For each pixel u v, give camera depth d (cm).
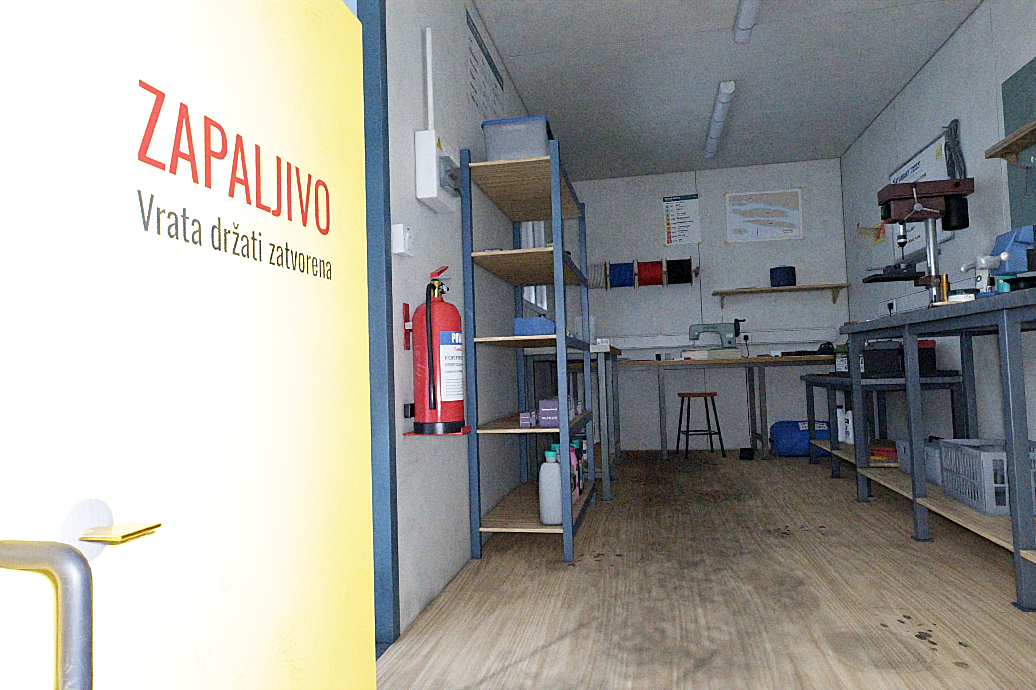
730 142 481.8
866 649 160.1
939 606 186.0
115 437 33.6
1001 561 224.4
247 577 43.8
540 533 283.0
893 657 155.4
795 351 519.5
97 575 32.1
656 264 527.9
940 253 353.4
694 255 545.5
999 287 258.8
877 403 443.0
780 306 530.2
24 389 28.8
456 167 250.7
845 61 356.5
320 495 53.8
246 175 45.5
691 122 439.3
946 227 309.3
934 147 354.5
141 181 36.0
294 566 49.5
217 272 42.1
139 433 35.1
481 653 165.0
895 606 187.1
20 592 28.2
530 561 242.4
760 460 470.2
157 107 37.4
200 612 39.2
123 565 33.7
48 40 30.7
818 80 379.6
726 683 145.5
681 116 428.0
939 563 224.4
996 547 240.8
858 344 327.2
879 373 336.4
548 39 322.0
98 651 32.0
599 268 536.4
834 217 524.7
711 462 468.4
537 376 409.6
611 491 372.4
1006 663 150.6
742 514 305.9
